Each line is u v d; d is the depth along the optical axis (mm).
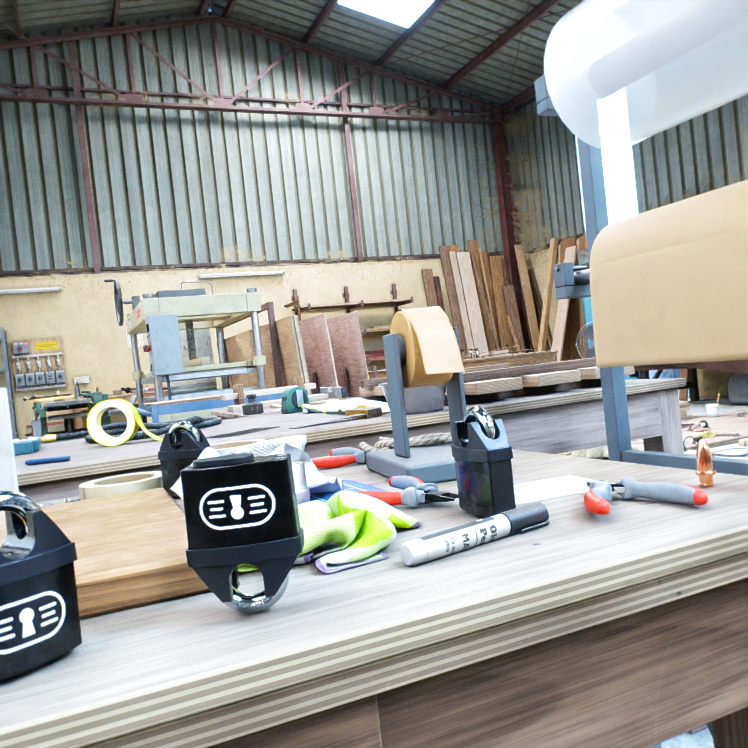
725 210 886
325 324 4826
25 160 9181
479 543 487
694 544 451
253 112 10281
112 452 1213
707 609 505
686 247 934
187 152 10023
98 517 620
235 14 10209
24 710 306
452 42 10380
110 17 9481
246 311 4521
